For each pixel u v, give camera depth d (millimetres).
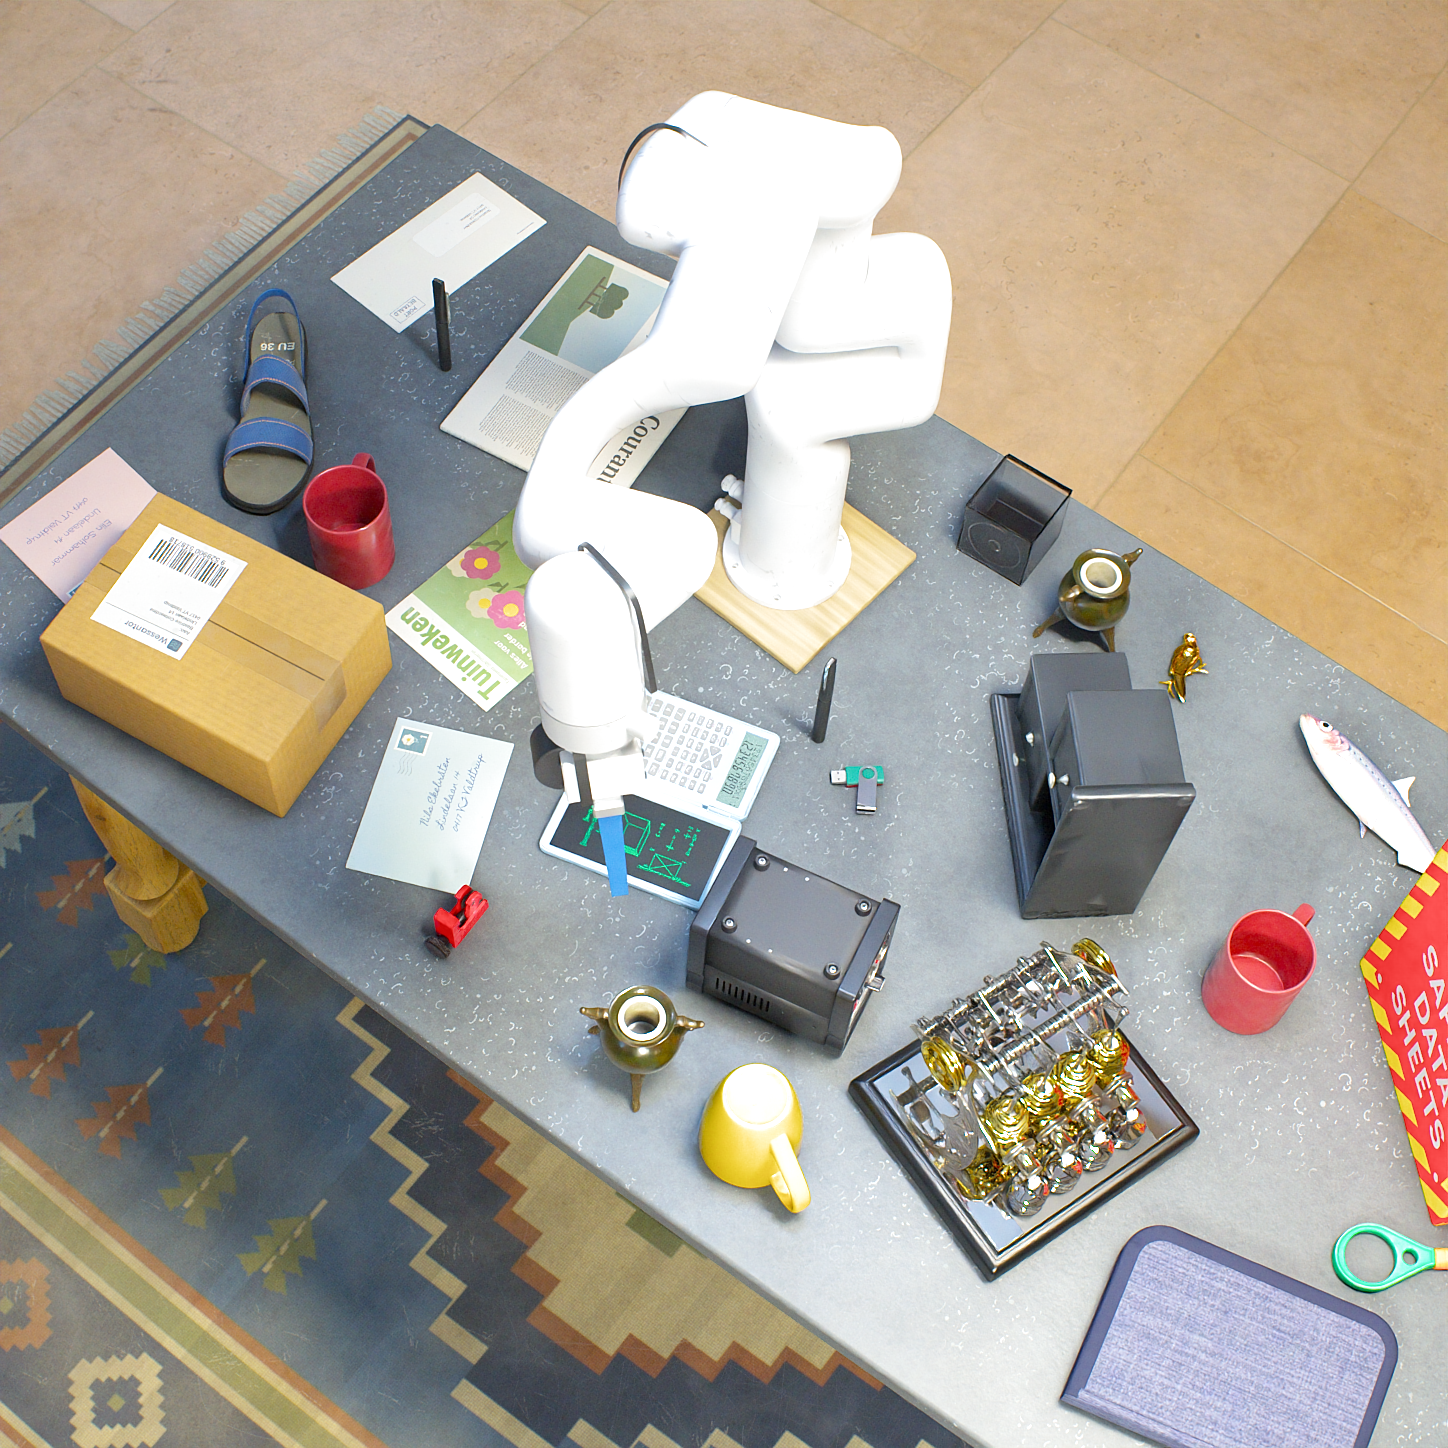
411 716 2078
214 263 3356
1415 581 3159
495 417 2245
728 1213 1853
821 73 3616
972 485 2239
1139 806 1817
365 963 1951
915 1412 2533
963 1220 1829
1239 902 2019
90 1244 2584
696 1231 1844
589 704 1506
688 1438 2507
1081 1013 1759
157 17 3632
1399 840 2037
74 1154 2639
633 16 3667
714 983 1919
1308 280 3440
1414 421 3308
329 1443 2482
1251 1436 1744
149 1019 2733
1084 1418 1776
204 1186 2629
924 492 2232
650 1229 2631
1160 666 2142
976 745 2089
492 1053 1915
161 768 2038
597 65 3603
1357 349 3374
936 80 3621
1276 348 3365
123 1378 2505
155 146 3478
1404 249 3488
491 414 2247
